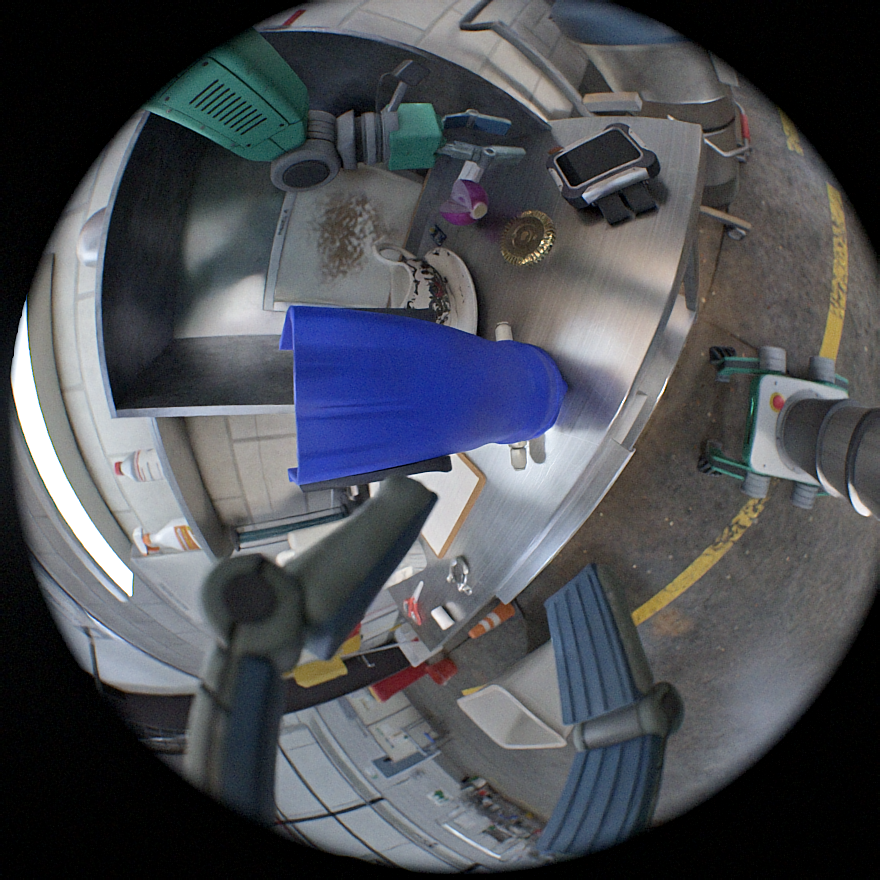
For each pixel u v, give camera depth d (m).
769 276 0.390
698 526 0.721
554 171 0.180
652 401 0.718
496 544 0.348
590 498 0.291
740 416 0.594
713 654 0.518
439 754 3.747
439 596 0.483
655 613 0.815
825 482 0.124
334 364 0.088
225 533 0.577
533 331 0.276
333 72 0.086
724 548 0.619
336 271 0.374
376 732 2.831
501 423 0.174
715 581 0.623
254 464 0.600
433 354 0.120
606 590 0.052
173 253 0.201
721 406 0.653
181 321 0.290
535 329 0.274
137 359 0.164
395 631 2.499
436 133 0.143
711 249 0.551
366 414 0.098
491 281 0.310
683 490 0.781
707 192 0.392
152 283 0.164
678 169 0.110
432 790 2.368
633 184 0.141
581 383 0.242
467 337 0.153
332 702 4.529
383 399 0.102
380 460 0.117
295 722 3.338
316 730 3.396
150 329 0.191
